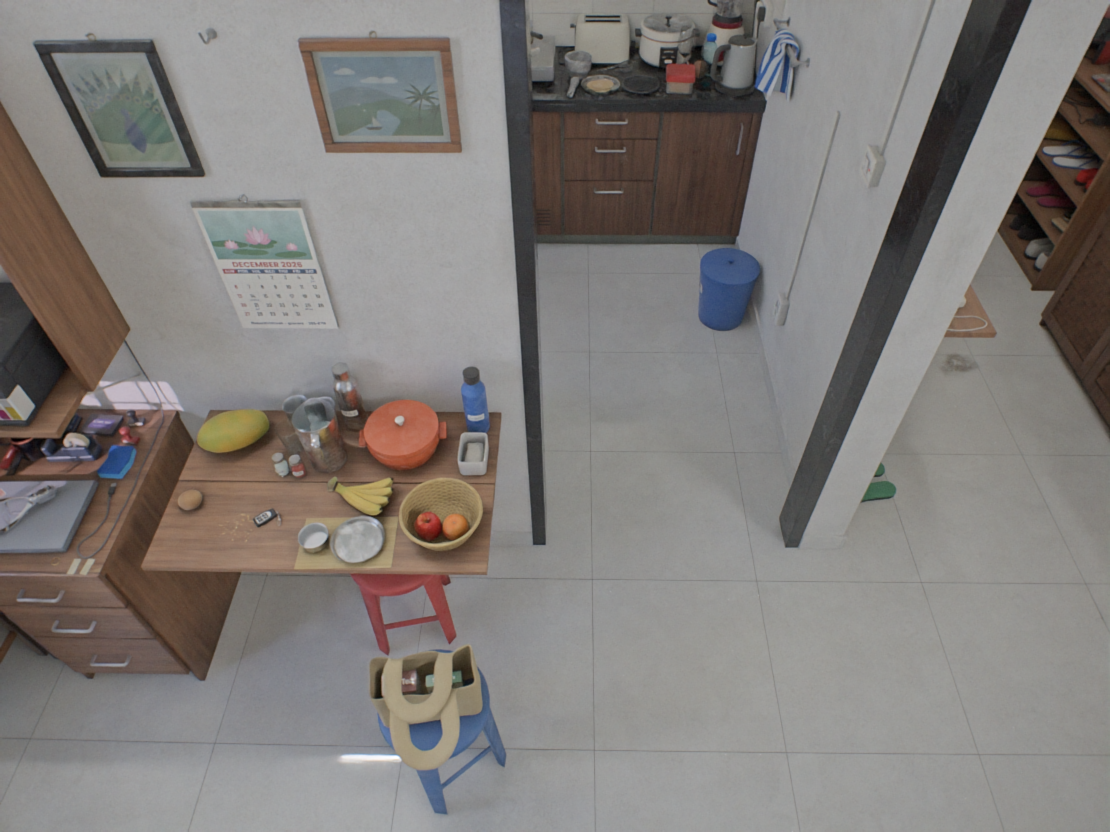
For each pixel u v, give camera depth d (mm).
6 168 1588
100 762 2321
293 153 1654
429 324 2024
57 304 1754
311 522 2018
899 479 3032
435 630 2611
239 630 2614
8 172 1594
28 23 1453
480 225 1786
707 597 2688
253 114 1588
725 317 3550
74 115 1577
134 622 2133
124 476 2127
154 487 2182
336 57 1489
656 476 3050
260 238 1811
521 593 2704
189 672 2513
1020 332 3613
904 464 3082
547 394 3358
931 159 1681
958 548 2815
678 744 2350
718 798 2245
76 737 2372
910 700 2436
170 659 2321
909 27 1971
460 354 2106
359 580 2243
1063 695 2441
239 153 1656
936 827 2186
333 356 2120
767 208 3422
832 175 2561
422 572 1925
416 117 1581
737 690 2463
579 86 3534
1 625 2628
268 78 1529
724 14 3515
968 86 1522
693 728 2383
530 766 2310
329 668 2521
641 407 3302
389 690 1790
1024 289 3830
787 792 2254
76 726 2395
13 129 1607
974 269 1857
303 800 2247
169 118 1590
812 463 2504
